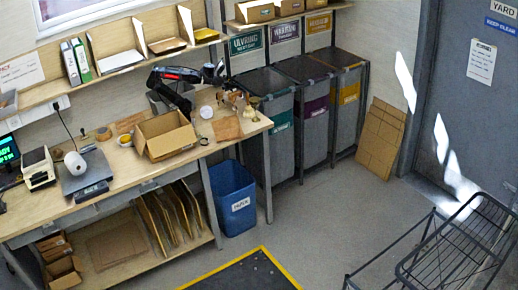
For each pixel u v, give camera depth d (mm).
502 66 2028
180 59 2420
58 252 2201
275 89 2807
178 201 2260
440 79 2532
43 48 1794
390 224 2632
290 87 2505
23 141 1973
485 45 2088
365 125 3115
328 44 3149
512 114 2075
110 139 2135
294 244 2548
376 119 3002
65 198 1699
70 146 2093
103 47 2027
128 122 2229
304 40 2918
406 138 2830
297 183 3082
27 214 1591
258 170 2875
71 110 2106
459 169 2643
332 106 2970
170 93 2069
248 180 2591
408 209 2741
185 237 2420
